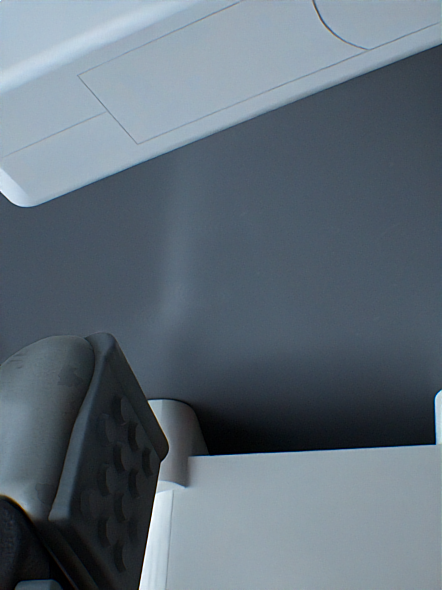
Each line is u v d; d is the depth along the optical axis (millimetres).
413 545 294
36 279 290
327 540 299
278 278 286
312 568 295
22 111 182
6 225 275
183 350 311
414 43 168
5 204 269
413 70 232
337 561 295
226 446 349
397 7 163
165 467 316
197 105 179
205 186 261
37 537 101
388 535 297
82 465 103
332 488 309
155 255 281
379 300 291
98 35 170
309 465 314
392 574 291
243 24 167
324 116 243
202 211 268
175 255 281
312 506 306
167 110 180
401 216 266
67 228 275
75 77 176
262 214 268
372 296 289
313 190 261
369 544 297
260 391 325
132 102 179
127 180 261
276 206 265
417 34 166
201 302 294
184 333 305
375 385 320
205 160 255
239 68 173
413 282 284
